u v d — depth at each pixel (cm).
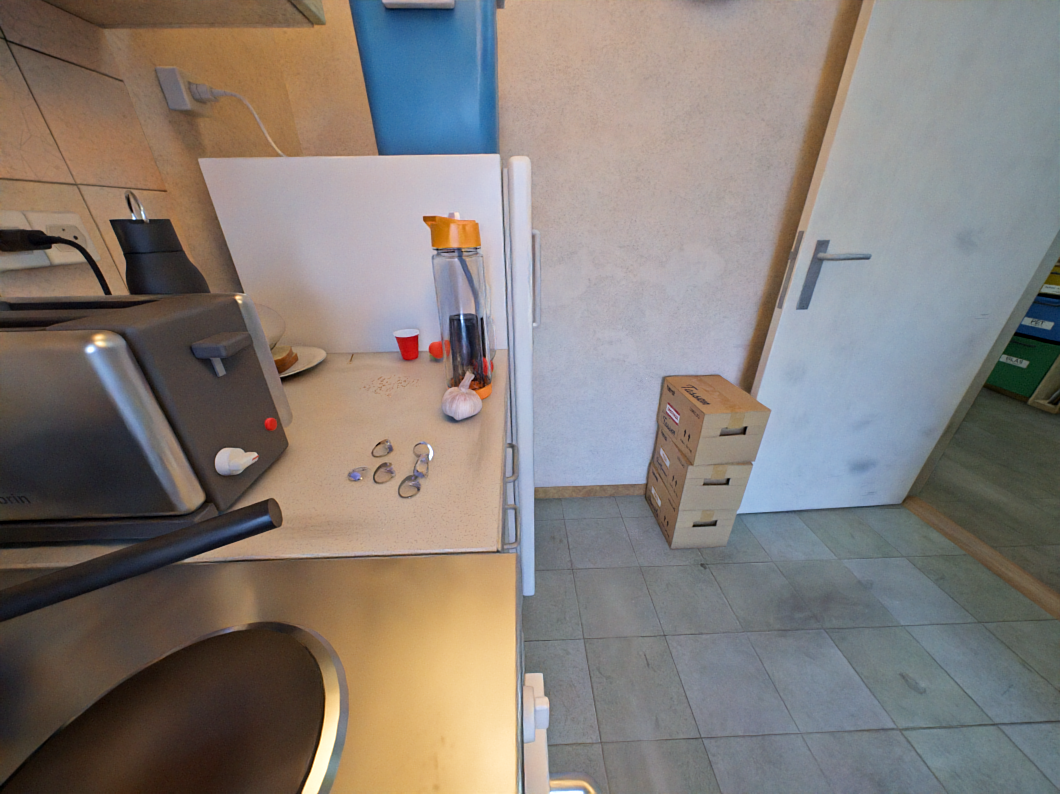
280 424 42.5
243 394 36.9
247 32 87.3
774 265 127.4
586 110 106.3
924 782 83.2
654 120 107.9
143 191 61.1
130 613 26.9
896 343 126.3
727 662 106.2
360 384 64.0
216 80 77.7
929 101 95.5
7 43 45.2
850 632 113.3
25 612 21.0
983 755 87.2
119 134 57.6
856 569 133.3
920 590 125.5
